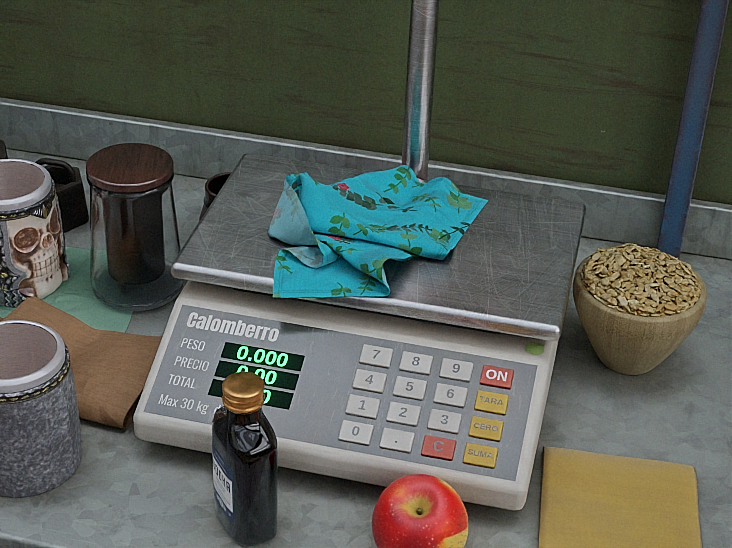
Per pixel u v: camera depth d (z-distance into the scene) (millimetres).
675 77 1360
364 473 1100
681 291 1212
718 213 1409
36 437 1076
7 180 1337
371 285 1163
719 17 1276
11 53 1529
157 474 1133
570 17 1352
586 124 1411
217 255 1195
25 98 1558
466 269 1191
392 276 1178
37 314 1262
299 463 1111
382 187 1279
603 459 1152
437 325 1172
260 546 1069
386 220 1231
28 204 1274
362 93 1453
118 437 1170
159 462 1146
